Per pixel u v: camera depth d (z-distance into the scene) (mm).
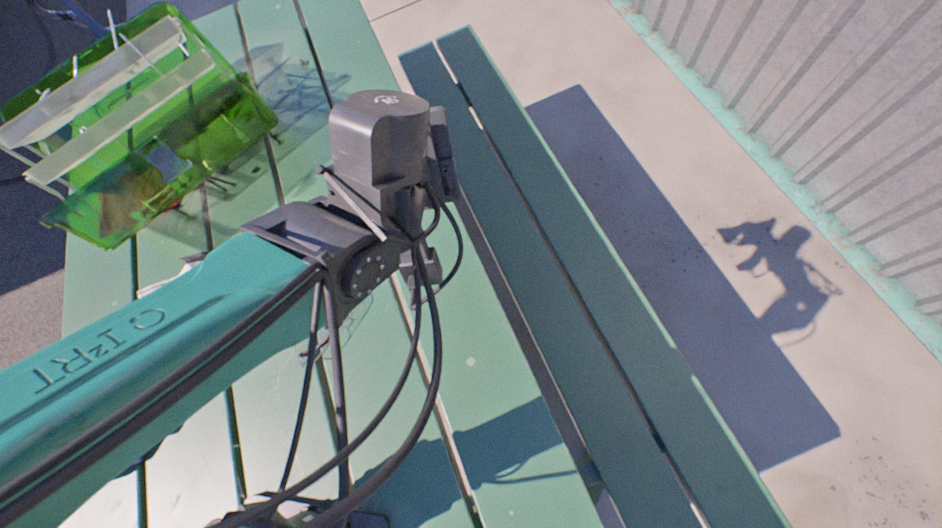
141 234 686
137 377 155
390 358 535
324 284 206
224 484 505
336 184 254
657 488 674
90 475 152
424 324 546
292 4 873
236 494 498
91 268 674
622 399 734
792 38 1129
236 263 205
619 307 799
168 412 174
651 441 701
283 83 779
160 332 168
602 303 807
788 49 1153
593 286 824
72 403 141
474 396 499
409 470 478
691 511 655
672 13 1512
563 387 758
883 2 905
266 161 706
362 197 259
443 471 472
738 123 1403
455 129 1039
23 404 136
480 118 1043
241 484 509
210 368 149
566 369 769
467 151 1006
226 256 209
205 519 492
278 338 215
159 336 167
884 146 1023
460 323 538
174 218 688
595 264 841
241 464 523
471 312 542
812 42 1064
